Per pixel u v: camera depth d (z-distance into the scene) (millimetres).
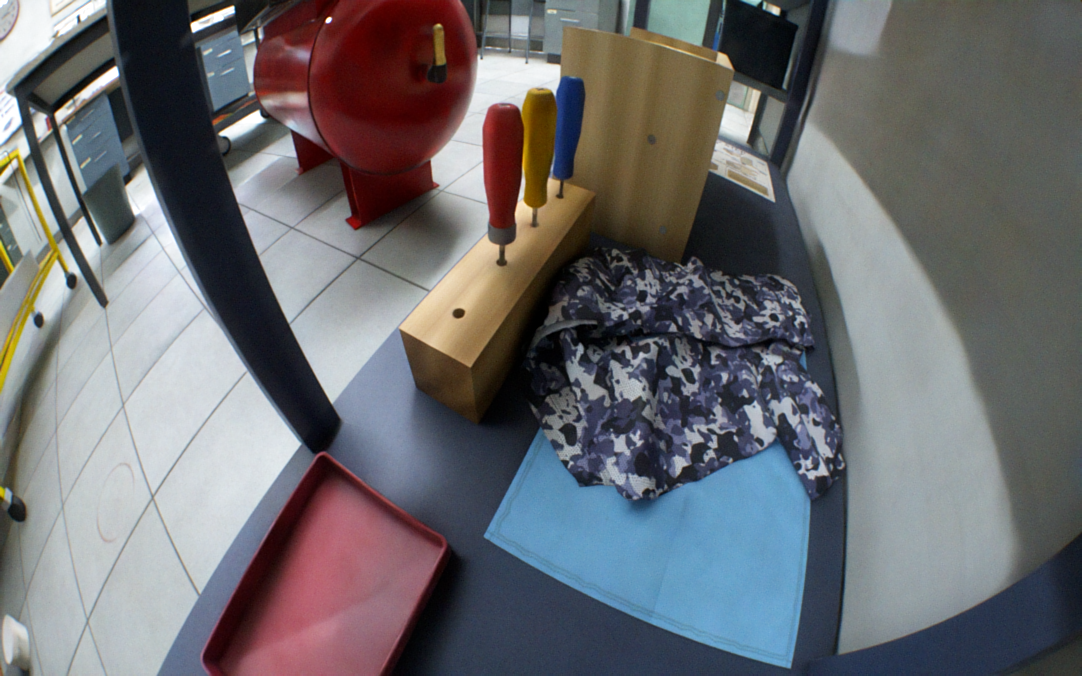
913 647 82
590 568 230
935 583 113
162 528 303
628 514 256
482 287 297
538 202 329
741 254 493
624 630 203
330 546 220
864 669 112
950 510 126
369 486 235
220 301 152
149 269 679
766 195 664
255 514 224
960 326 158
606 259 428
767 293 418
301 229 763
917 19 173
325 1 405
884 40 277
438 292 291
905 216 266
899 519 186
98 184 629
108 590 199
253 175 1018
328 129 489
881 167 328
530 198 327
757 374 336
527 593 219
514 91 1584
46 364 388
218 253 142
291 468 255
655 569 229
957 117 144
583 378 309
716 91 298
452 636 196
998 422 95
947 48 130
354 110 479
